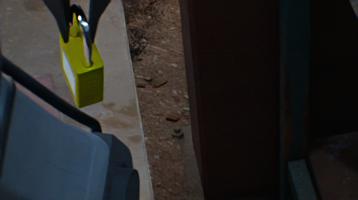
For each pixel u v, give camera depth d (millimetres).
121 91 801
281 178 1619
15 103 413
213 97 1537
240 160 1652
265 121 1594
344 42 1539
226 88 1528
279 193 1670
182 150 1823
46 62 835
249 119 1585
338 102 1634
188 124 1889
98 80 645
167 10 2154
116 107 787
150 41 2074
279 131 1616
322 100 1624
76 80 637
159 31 2094
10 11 892
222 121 1578
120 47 842
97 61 635
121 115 780
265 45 1476
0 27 876
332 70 1579
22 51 848
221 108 1557
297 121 1496
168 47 2046
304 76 1430
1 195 416
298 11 1340
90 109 788
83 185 509
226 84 1521
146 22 2128
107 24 867
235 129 1596
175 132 1839
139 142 757
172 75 1975
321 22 1502
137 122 773
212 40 1453
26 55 844
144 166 738
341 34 1526
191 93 1630
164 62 2007
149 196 715
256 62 1498
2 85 392
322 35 1521
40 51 846
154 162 1801
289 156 1551
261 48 1479
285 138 1521
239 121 1584
